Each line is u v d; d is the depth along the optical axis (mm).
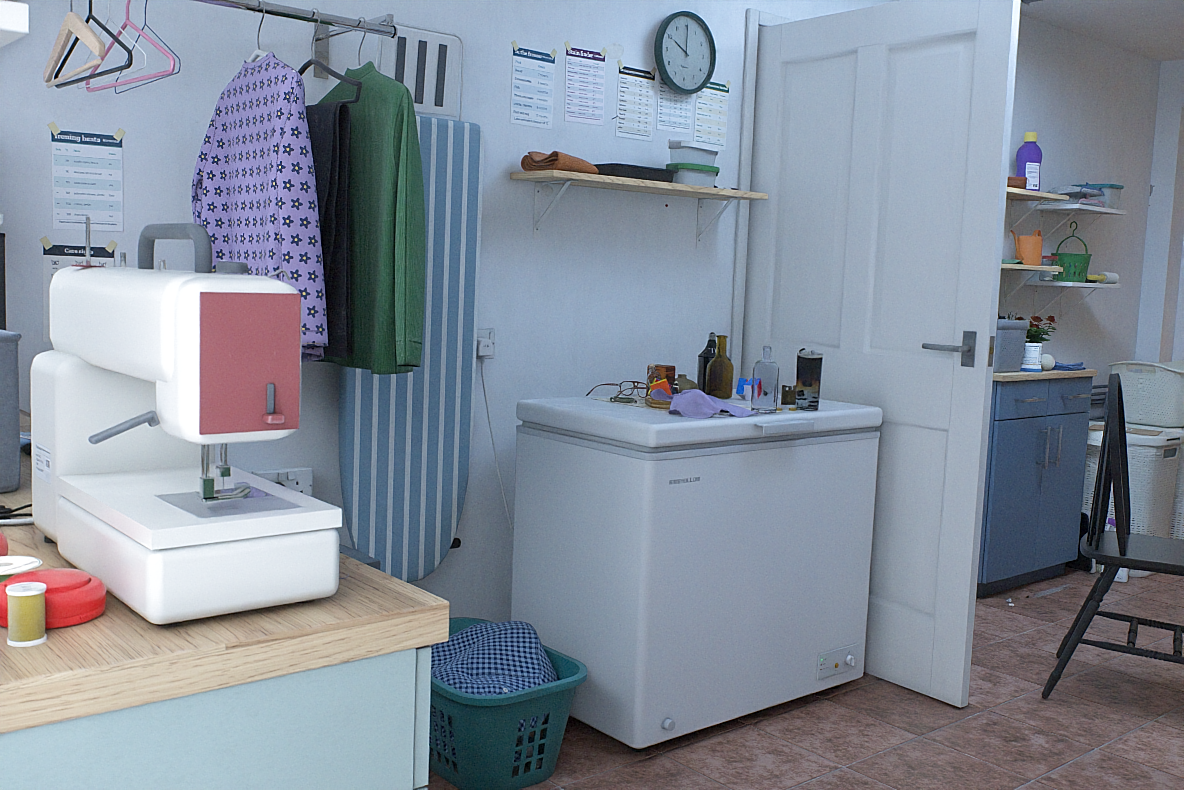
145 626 933
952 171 3222
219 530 938
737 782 2737
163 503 1001
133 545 937
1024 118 4892
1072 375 4619
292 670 943
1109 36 5137
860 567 3323
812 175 3625
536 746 2650
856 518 3286
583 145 3365
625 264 3520
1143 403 5180
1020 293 5019
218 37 2642
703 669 2933
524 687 2676
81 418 1111
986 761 2915
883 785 2751
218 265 1002
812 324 3646
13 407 1414
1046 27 4930
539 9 3213
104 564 992
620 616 2837
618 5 3395
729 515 2935
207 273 1001
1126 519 3576
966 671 3254
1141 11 4656
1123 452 3590
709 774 2775
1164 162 5648
